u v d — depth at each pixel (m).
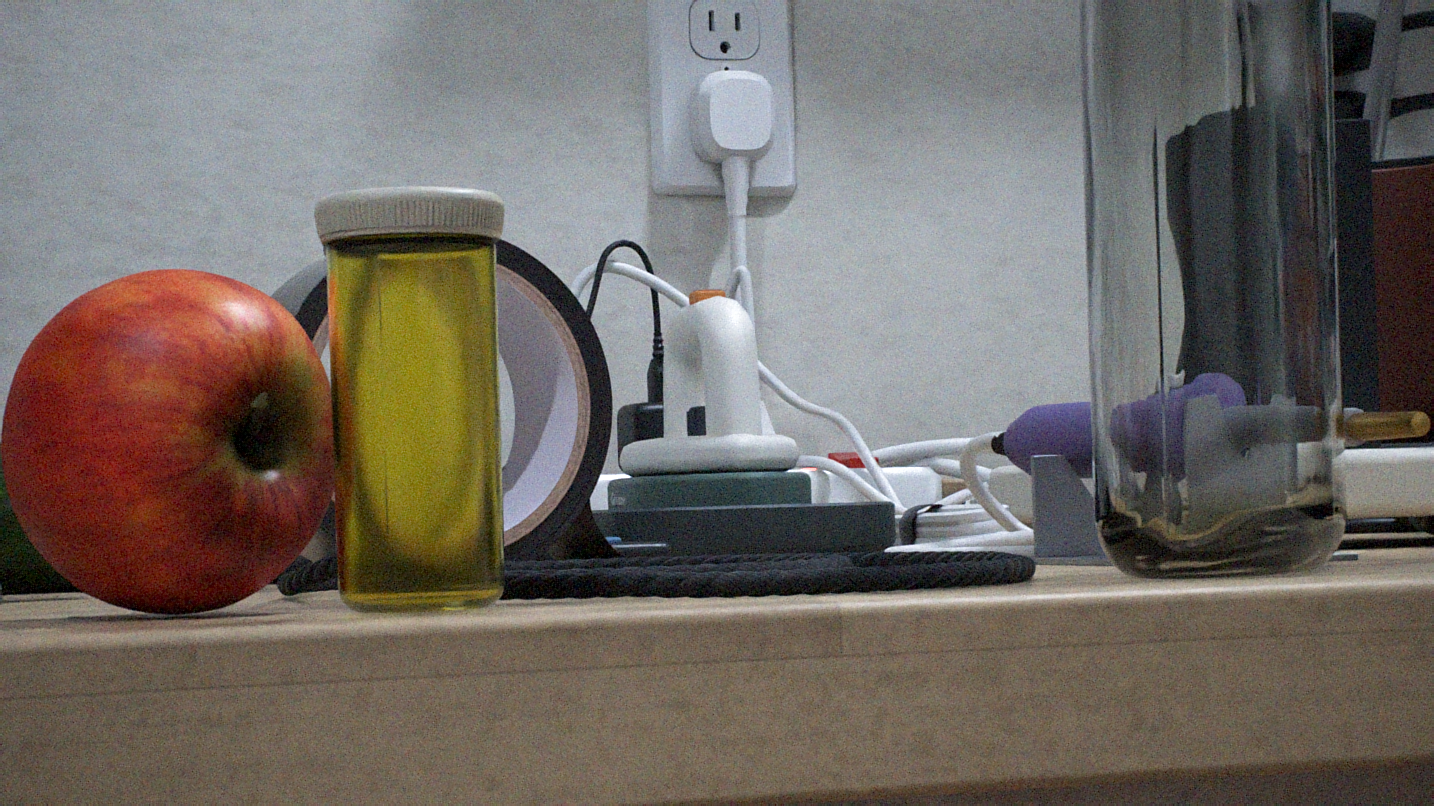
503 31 1.240
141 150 1.184
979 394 1.311
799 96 1.287
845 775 0.527
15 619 0.579
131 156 1.182
